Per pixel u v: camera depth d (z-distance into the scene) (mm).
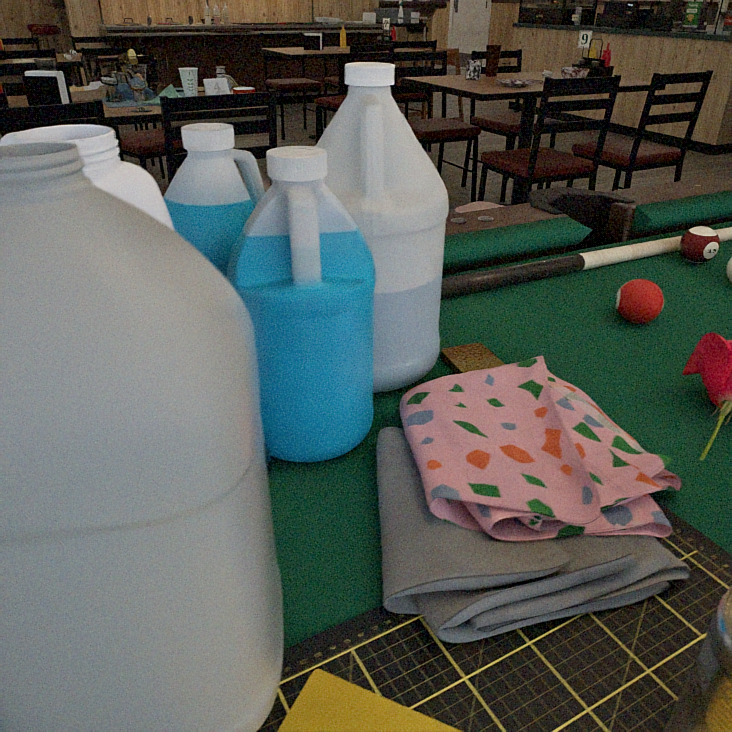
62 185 241
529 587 398
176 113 2393
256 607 301
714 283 922
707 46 5219
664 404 644
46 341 219
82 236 235
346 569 454
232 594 281
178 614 269
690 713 312
